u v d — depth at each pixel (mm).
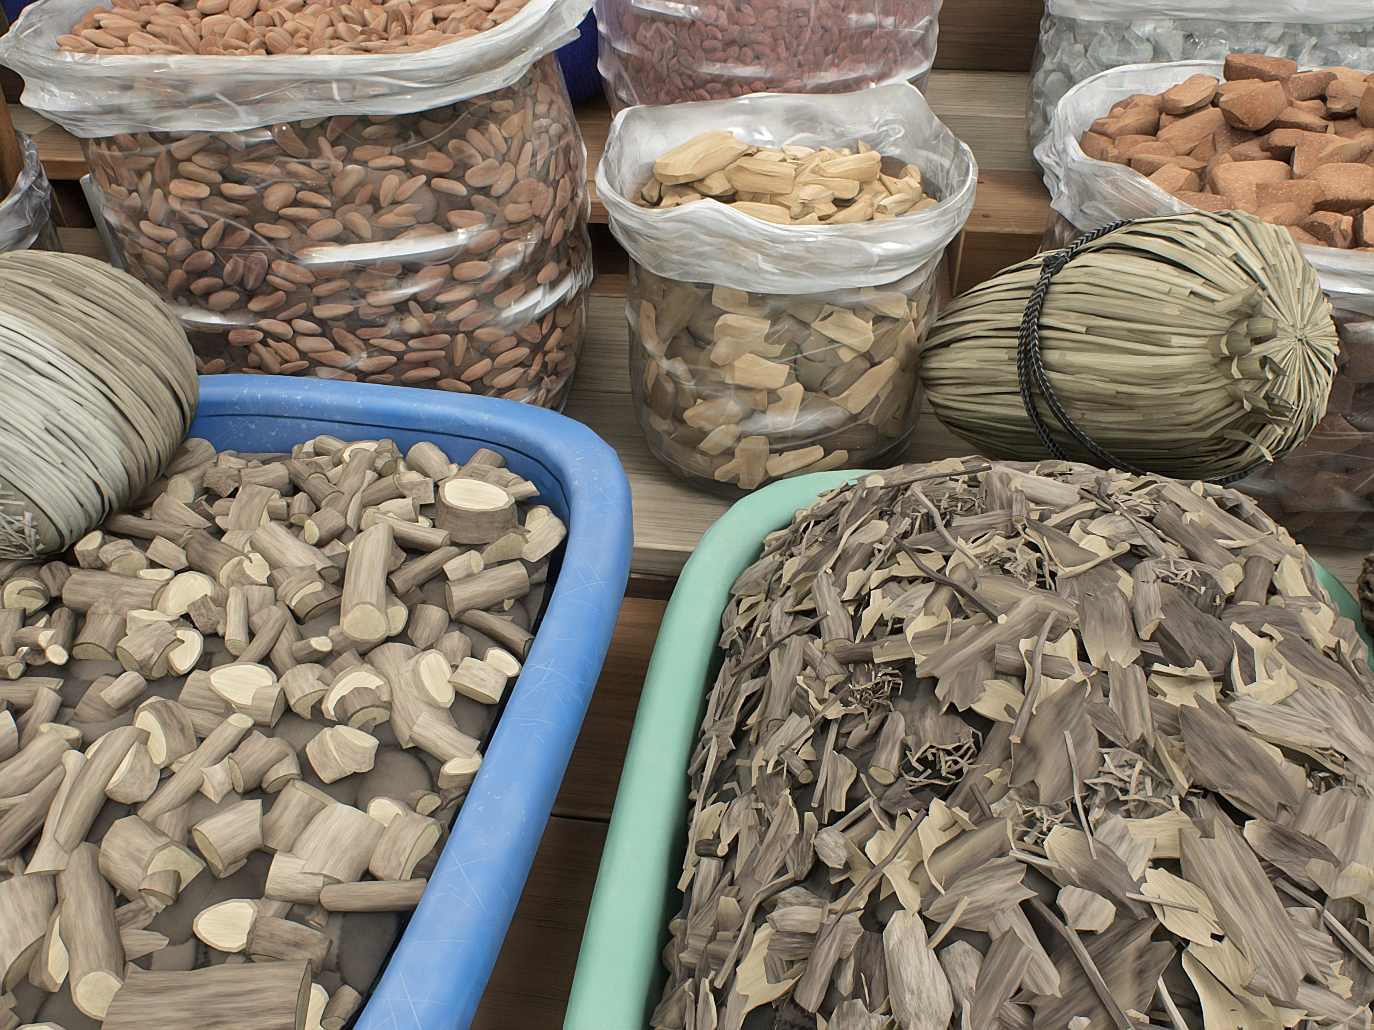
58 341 411
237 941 312
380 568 411
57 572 431
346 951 321
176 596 416
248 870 337
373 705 380
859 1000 250
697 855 338
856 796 290
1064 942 241
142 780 354
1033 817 251
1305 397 417
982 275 827
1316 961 225
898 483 380
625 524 448
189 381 461
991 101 1036
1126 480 405
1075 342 444
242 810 327
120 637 409
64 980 310
